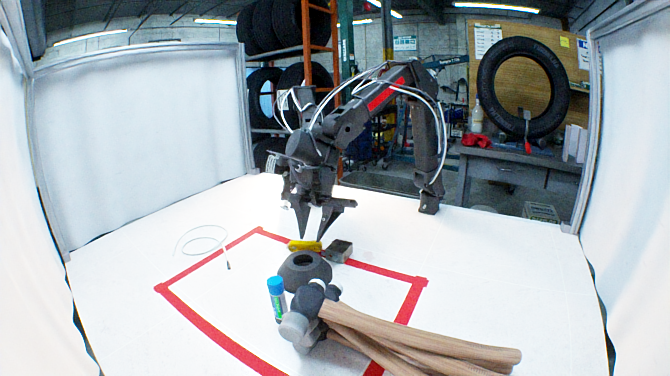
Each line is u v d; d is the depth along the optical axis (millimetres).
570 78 1293
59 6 2486
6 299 76
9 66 165
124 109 705
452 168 3317
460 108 8780
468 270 522
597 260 404
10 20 93
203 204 918
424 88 610
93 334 318
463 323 389
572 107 1356
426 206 776
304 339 340
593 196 494
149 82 761
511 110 1669
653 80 158
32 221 280
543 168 1142
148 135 802
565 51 1242
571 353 246
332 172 574
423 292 479
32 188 357
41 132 442
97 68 576
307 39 1858
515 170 1243
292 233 719
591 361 204
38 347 96
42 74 374
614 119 355
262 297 487
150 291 475
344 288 509
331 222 569
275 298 399
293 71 2009
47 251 330
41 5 1208
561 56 1280
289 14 1779
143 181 812
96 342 303
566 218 2127
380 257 600
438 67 3278
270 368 335
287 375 324
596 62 394
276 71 2405
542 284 429
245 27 2028
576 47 1165
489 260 543
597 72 402
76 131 569
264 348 372
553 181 1122
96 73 578
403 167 3965
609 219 377
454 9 7778
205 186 1054
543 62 1112
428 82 610
